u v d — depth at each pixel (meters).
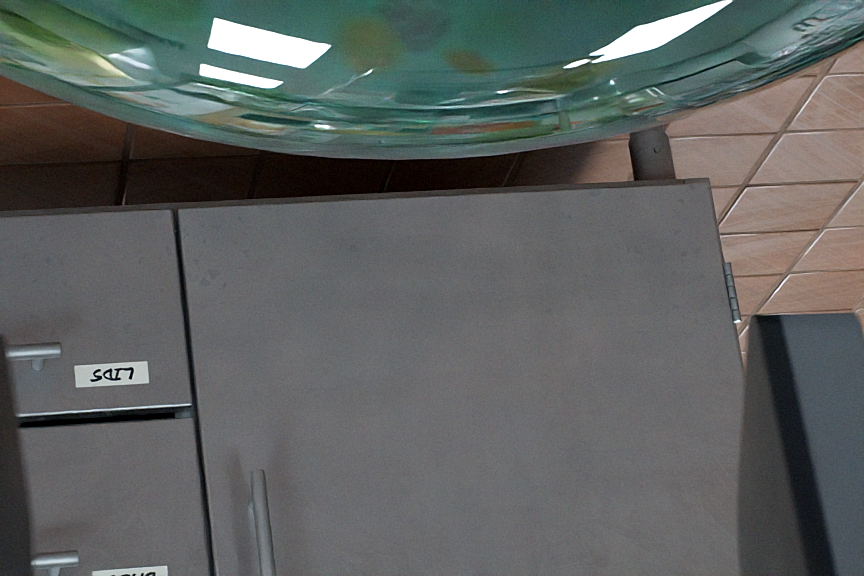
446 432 2.695
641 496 2.707
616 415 2.737
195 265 2.716
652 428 2.739
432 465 2.679
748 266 3.613
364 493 2.654
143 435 2.635
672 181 2.881
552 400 2.731
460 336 2.739
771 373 0.160
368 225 2.769
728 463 2.739
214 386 2.669
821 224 3.496
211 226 2.736
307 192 3.168
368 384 2.700
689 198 2.851
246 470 2.640
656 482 2.716
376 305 2.736
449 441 2.692
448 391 2.713
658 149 2.924
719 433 2.751
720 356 2.785
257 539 2.568
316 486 2.647
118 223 2.718
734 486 2.731
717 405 2.763
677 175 3.271
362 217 2.771
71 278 2.685
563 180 3.237
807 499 0.150
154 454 2.629
